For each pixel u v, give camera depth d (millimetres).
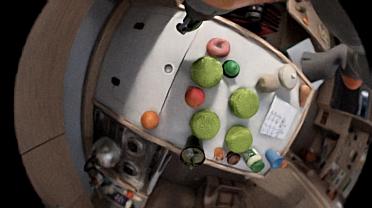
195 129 372
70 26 118
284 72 318
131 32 386
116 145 515
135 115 459
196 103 363
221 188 1247
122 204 535
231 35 369
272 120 409
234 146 377
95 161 381
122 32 386
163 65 411
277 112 401
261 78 351
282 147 447
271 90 339
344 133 454
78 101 412
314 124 1269
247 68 392
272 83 325
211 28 369
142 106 449
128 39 394
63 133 231
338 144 527
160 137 471
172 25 375
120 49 404
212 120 364
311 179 578
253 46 371
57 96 178
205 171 1540
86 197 352
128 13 363
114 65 421
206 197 1175
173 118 449
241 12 309
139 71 421
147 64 413
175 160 1529
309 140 1337
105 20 337
